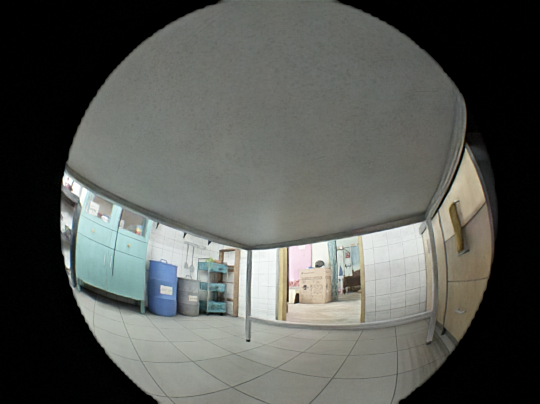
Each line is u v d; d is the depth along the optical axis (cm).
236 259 229.0
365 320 127.4
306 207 68.7
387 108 24.8
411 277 116.3
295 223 85.4
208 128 32.3
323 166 44.9
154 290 132.1
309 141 36.7
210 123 31.1
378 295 129.7
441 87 12.9
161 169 43.7
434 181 44.1
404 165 40.1
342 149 38.2
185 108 26.2
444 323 44.8
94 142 23.7
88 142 21.8
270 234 102.9
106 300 85.3
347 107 26.9
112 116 20.1
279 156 41.9
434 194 51.8
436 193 49.2
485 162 15.9
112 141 27.4
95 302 60.1
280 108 28.6
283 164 44.8
